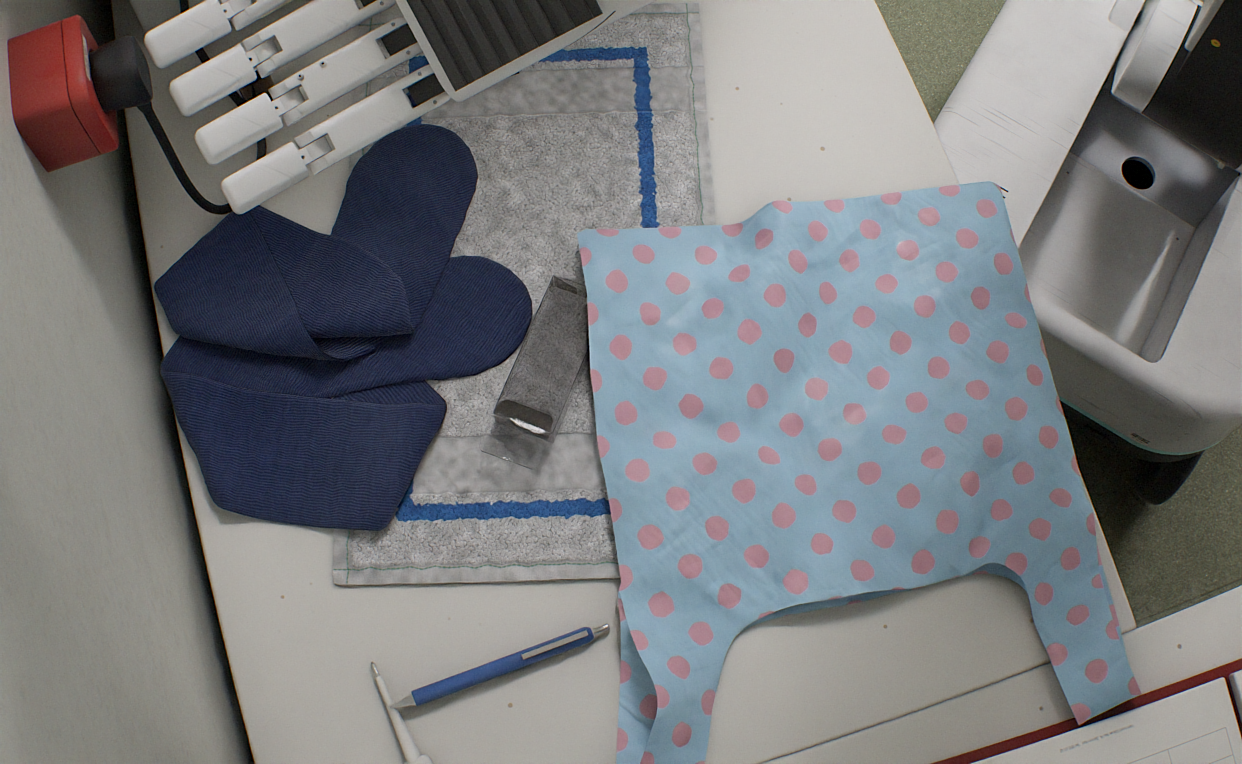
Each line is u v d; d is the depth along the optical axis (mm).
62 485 637
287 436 877
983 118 1565
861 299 911
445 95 475
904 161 954
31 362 637
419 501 866
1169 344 1472
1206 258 1509
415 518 862
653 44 980
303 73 467
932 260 915
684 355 888
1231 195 1541
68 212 783
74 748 538
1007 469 874
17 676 499
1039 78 1586
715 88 972
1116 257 1684
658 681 799
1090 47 1604
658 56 976
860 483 869
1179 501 1802
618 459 859
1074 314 1657
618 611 847
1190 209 1712
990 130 1560
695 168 946
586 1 445
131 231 958
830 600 847
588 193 938
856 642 841
